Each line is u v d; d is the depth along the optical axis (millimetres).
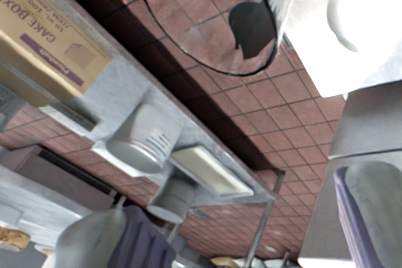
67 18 1205
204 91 1738
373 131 410
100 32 1252
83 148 2590
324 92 429
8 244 1553
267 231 3328
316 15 341
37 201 1113
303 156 2064
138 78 1417
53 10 1168
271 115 1792
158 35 1484
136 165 1601
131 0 1358
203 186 2132
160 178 2235
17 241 1578
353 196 59
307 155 2046
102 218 57
